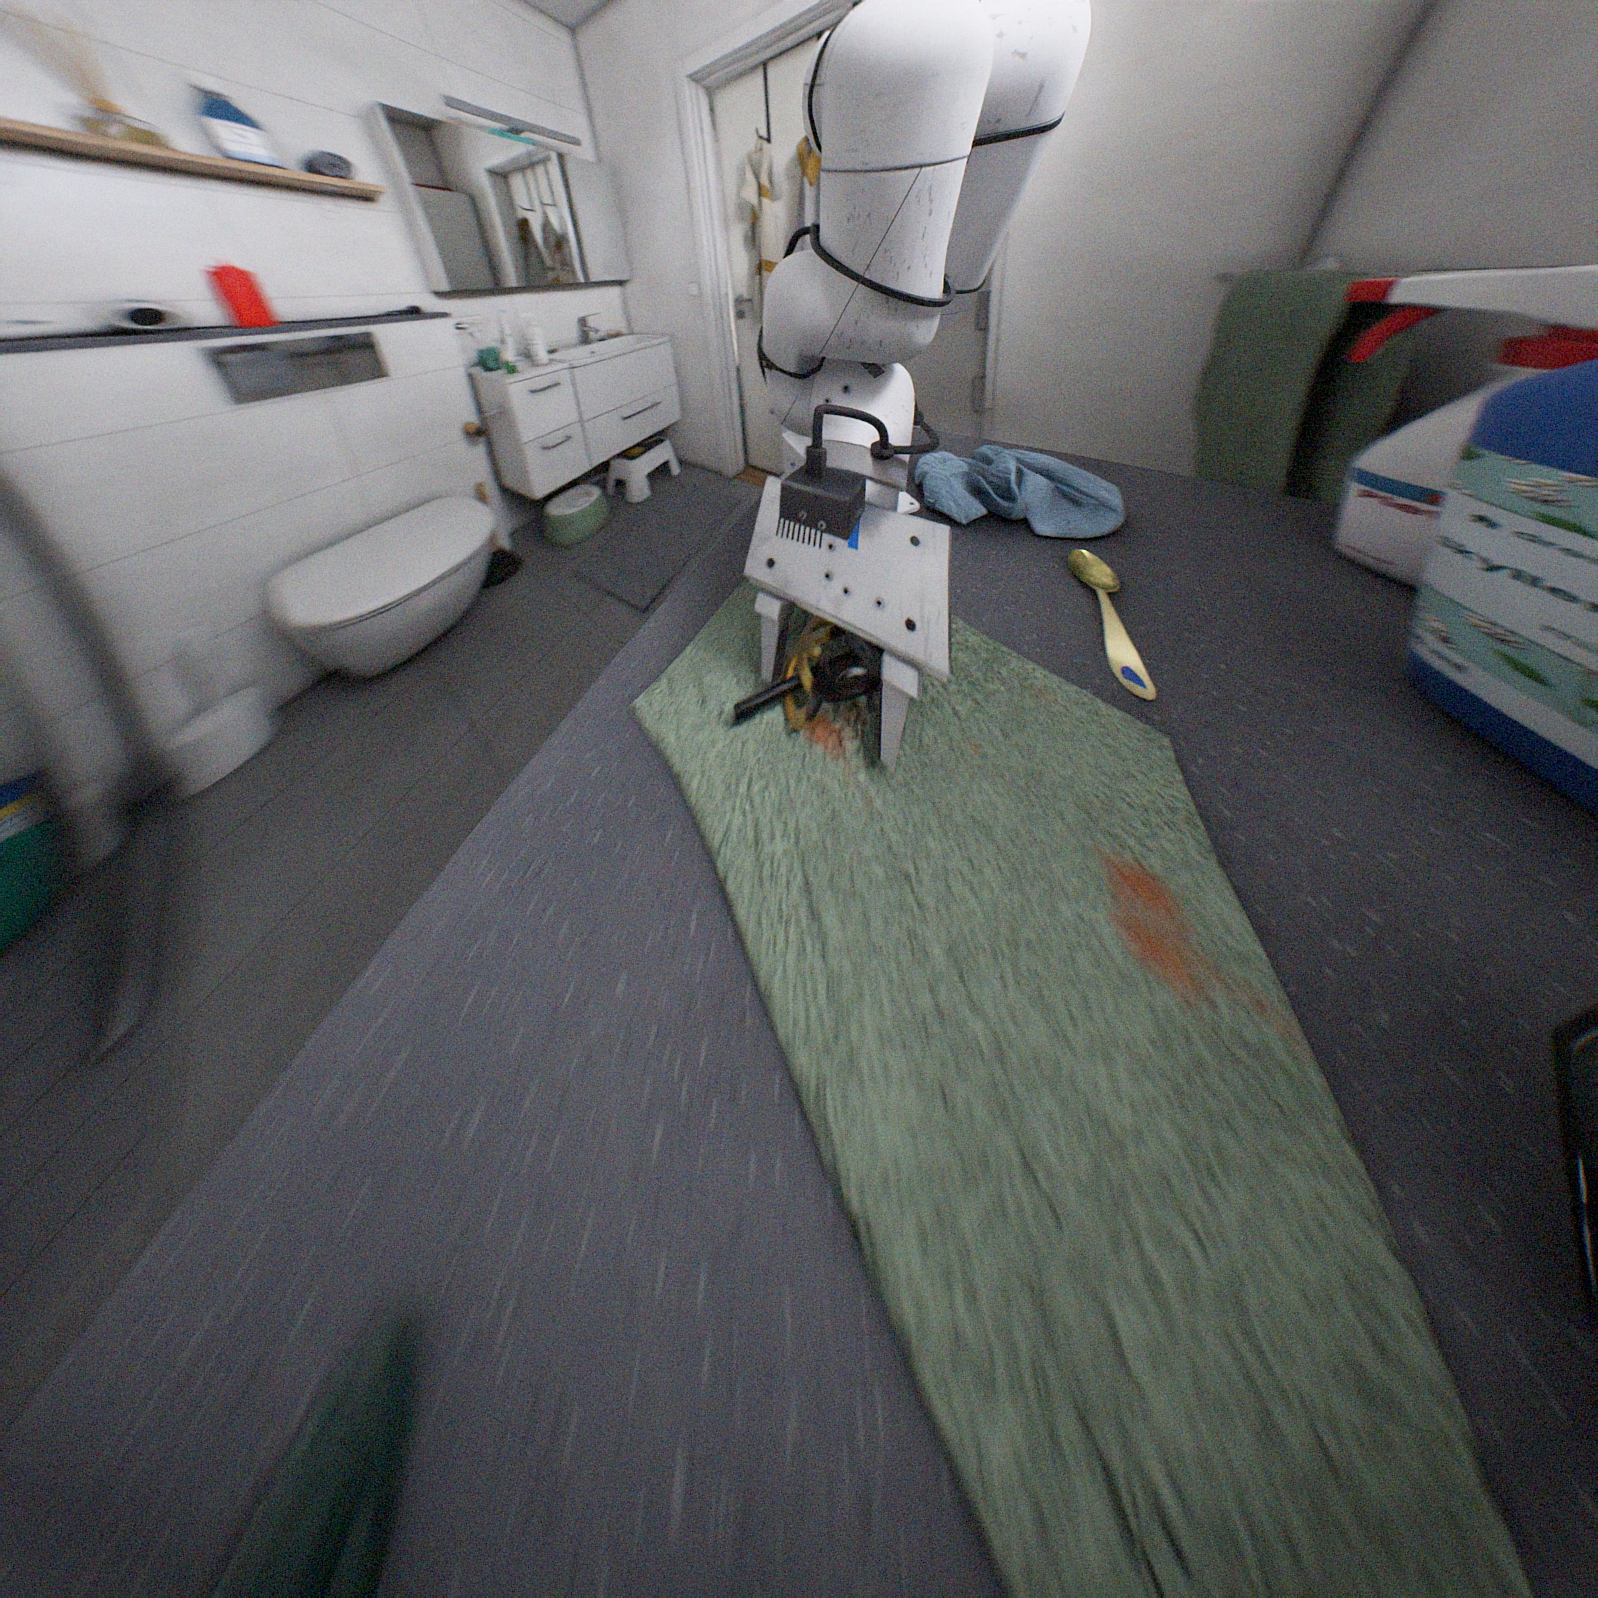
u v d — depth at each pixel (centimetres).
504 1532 14.3
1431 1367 15.2
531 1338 15.2
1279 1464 14.3
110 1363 16.8
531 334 149.7
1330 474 49.8
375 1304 16.0
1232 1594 13.6
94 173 108.3
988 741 23.4
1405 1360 15.1
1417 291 32.0
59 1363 17.1
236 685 118.9
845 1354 14.6
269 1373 16.0
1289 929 19.8
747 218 177.6
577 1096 17.1
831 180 20.0
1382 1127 17.3
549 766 24.2
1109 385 78.1
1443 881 21.7
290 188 126.0
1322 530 39.5
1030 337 82.7
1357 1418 14.7
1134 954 18.6
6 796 108.0
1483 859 22.5
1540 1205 17.1
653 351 192.6
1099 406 79.7
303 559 121.4
